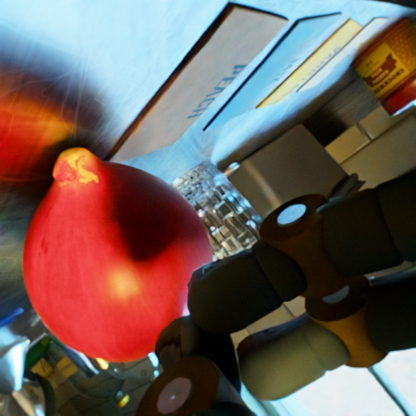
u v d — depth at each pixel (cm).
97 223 12.1
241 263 6.7
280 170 54.6
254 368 7.4
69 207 12.2
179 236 13.3
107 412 160.0
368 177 70.2
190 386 6.0
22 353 60.2
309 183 56.3
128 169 13.8
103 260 11.9
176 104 15.2
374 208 6.0
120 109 12.6
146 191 13.2
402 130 64.4
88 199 12.2
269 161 54.4
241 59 15.8
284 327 7.9
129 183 13.1
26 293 29.8
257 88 22.1
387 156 67.2
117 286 12.1
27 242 13.1
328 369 7.4
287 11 15.3
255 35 14.5
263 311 6.8
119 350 13.1
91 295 12.0
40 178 13.1
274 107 33.6
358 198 6.2
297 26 17.1
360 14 24.9
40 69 8.2
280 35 17.4
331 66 33.9
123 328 12.5
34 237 12.7
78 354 79.2
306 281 6.7
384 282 7.3
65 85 9.3
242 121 29.1
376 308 6.9
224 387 5.9
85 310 12.1
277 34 16.2
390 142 66.1
